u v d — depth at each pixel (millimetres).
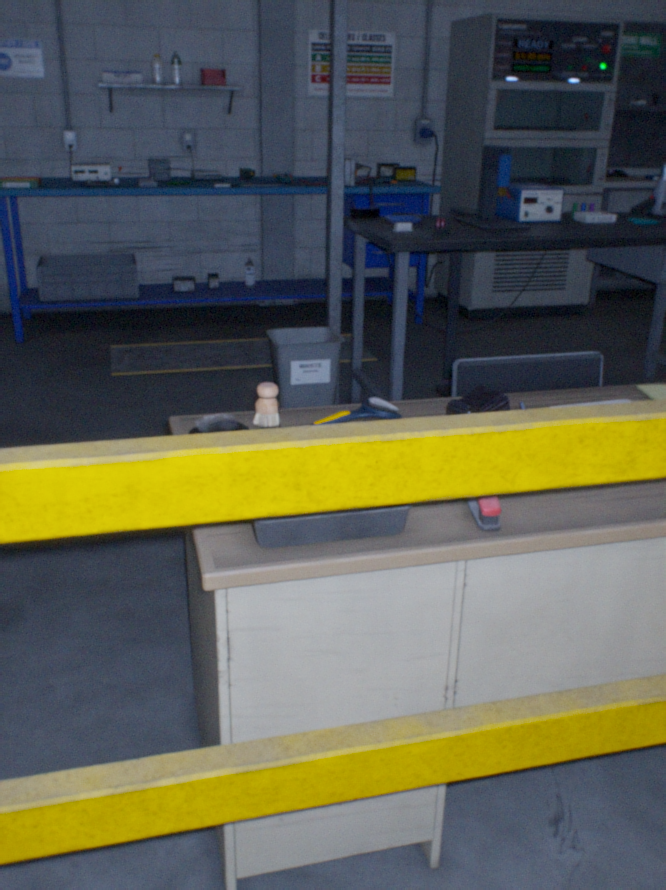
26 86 5280
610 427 1142
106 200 5642
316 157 5876
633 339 5444
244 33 5474
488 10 5797
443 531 1421
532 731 1318
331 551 1351
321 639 1399
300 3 5490
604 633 1559
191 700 2126
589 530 1434
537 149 6165
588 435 1137
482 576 1440
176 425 1852
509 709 1331
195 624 1862
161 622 2437
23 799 1144
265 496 1051
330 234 3872
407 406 1993
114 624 2424
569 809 1821
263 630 1364
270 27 5453
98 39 5282
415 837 1627
